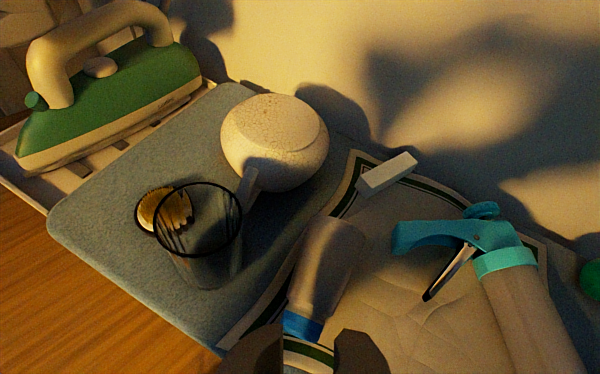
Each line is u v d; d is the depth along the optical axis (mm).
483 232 320
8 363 300
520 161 376
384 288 309
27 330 320
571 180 360
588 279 330
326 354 261
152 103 405
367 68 392
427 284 320
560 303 334
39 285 349
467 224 325
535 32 279
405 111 409
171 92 423
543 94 312
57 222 291
